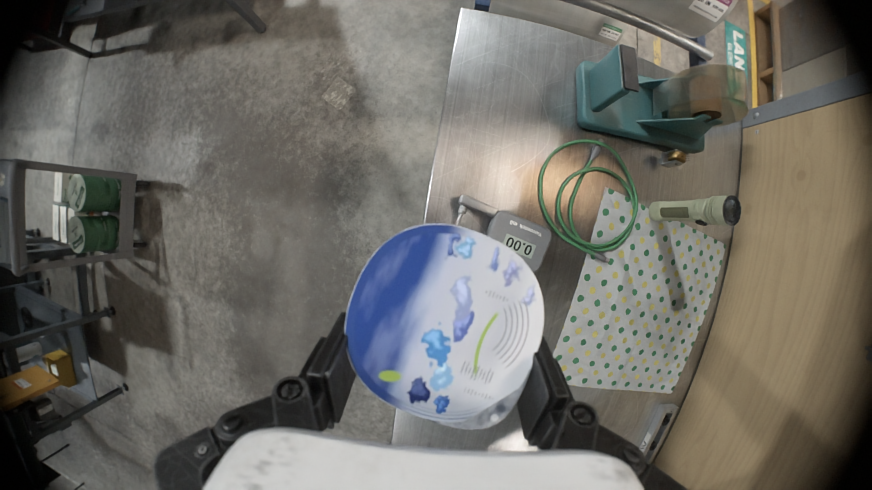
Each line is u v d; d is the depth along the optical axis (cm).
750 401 27.3
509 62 34.3
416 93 115.3
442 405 10.1
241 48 112.0
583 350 38.7
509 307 10.9
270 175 119.8
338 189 120.4
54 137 116.4
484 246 11.4
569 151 35.6
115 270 126.8
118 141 117.3
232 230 122.9
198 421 137.5
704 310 37.9
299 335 128.3
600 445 7.2
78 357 109.5
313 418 7.1
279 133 117.5
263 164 119.2
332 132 117.5
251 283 125.7
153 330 130.6
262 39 111.6
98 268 126.9
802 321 22.7
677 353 38.8
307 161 119.0
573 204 36.4
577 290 37.7
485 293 11.0
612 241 36.4
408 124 116.9
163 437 141.2
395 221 121.7
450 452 5.5
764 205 30.2
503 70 34.5
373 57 113.3
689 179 35.6
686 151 34.3
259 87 114.8
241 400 134.0
